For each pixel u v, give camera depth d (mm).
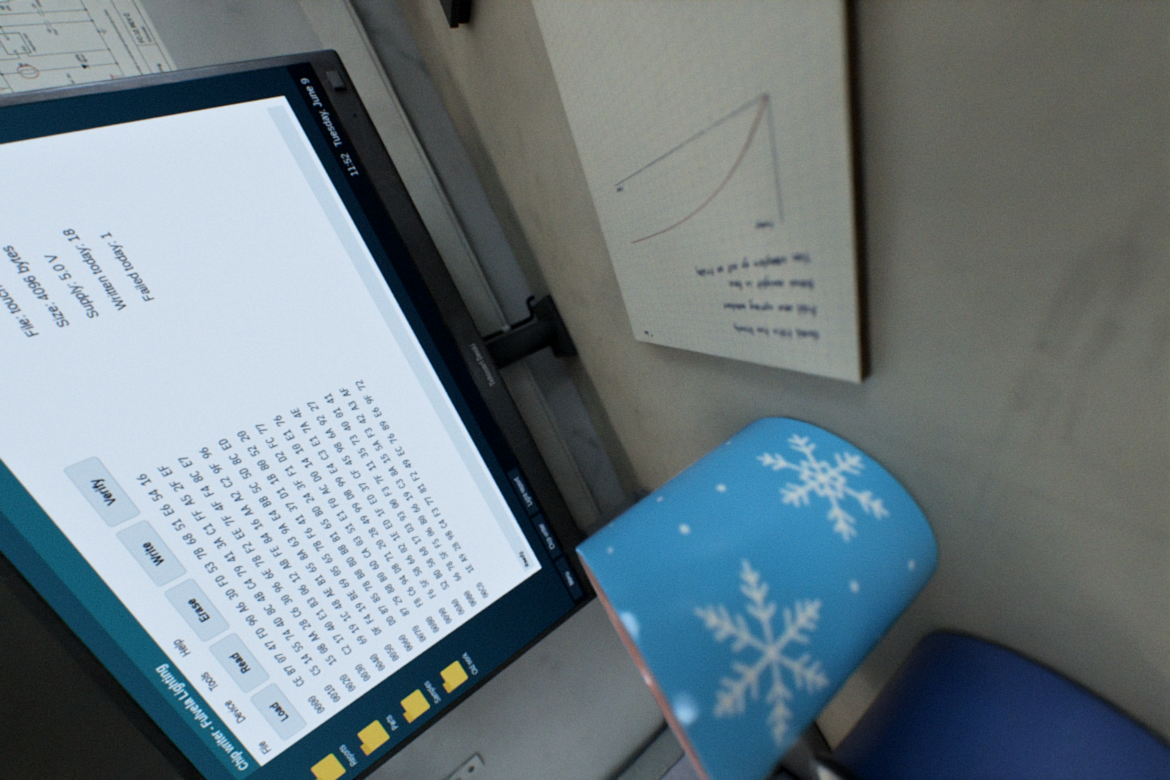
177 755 236
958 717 115
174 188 227
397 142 392
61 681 261
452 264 416
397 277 276
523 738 491
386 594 279
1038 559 106
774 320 141
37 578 210
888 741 119
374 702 277
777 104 105
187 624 235
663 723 578
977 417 103
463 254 421
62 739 248
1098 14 61
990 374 96
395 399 277
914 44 81
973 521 117
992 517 112
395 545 280
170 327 228
